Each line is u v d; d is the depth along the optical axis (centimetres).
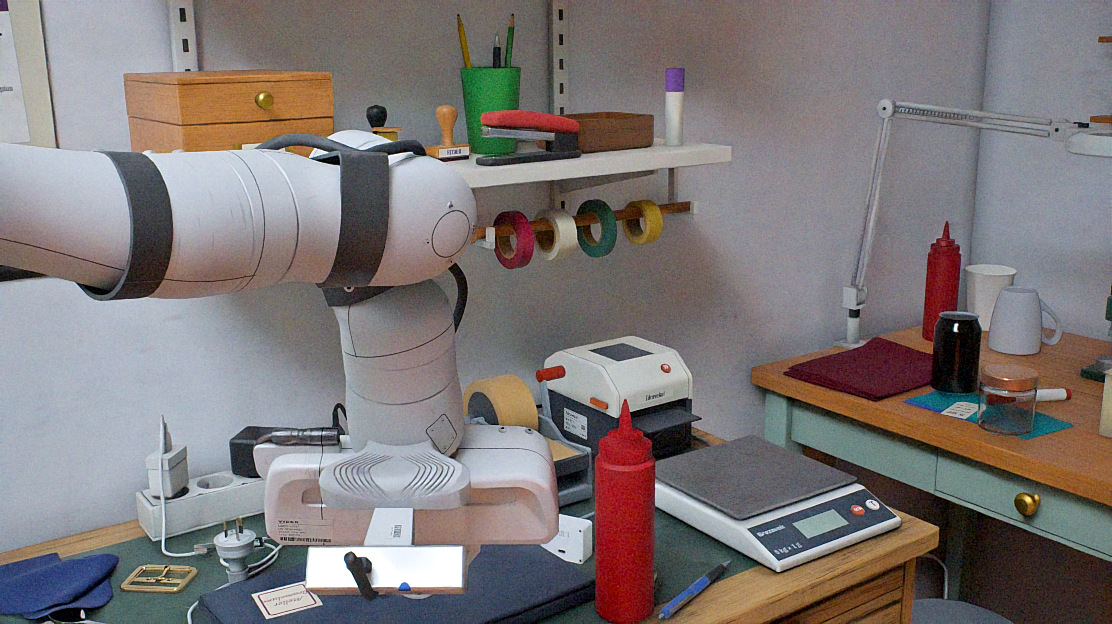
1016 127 159.1
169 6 117.9
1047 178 198.6
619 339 148.9
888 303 201.9
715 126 168.5
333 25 130.0
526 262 128.9
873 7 184.0
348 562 58.7
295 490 73.2
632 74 157.2
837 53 181.1
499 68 128.2
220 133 101.6
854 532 116.8
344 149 56.5
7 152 45.5
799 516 117.4
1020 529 214.1
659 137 162.4
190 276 50.4
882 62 188.0
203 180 50.4
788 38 173.9
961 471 152.4
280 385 134.9
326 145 56.7
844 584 112.8
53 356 118.8
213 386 130.0
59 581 109.1
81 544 119.1
